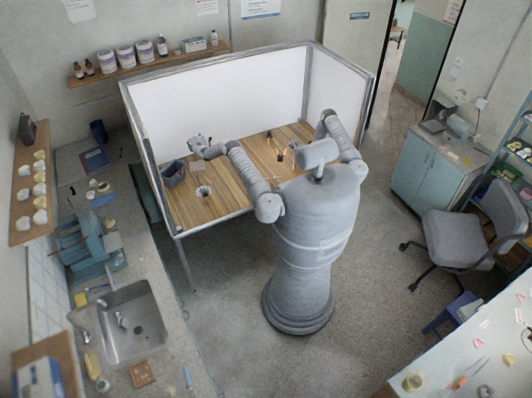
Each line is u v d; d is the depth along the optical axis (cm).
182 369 152.7
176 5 247.7
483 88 266.2
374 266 299.5
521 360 162.4
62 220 178.4
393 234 324.9
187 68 220.6
